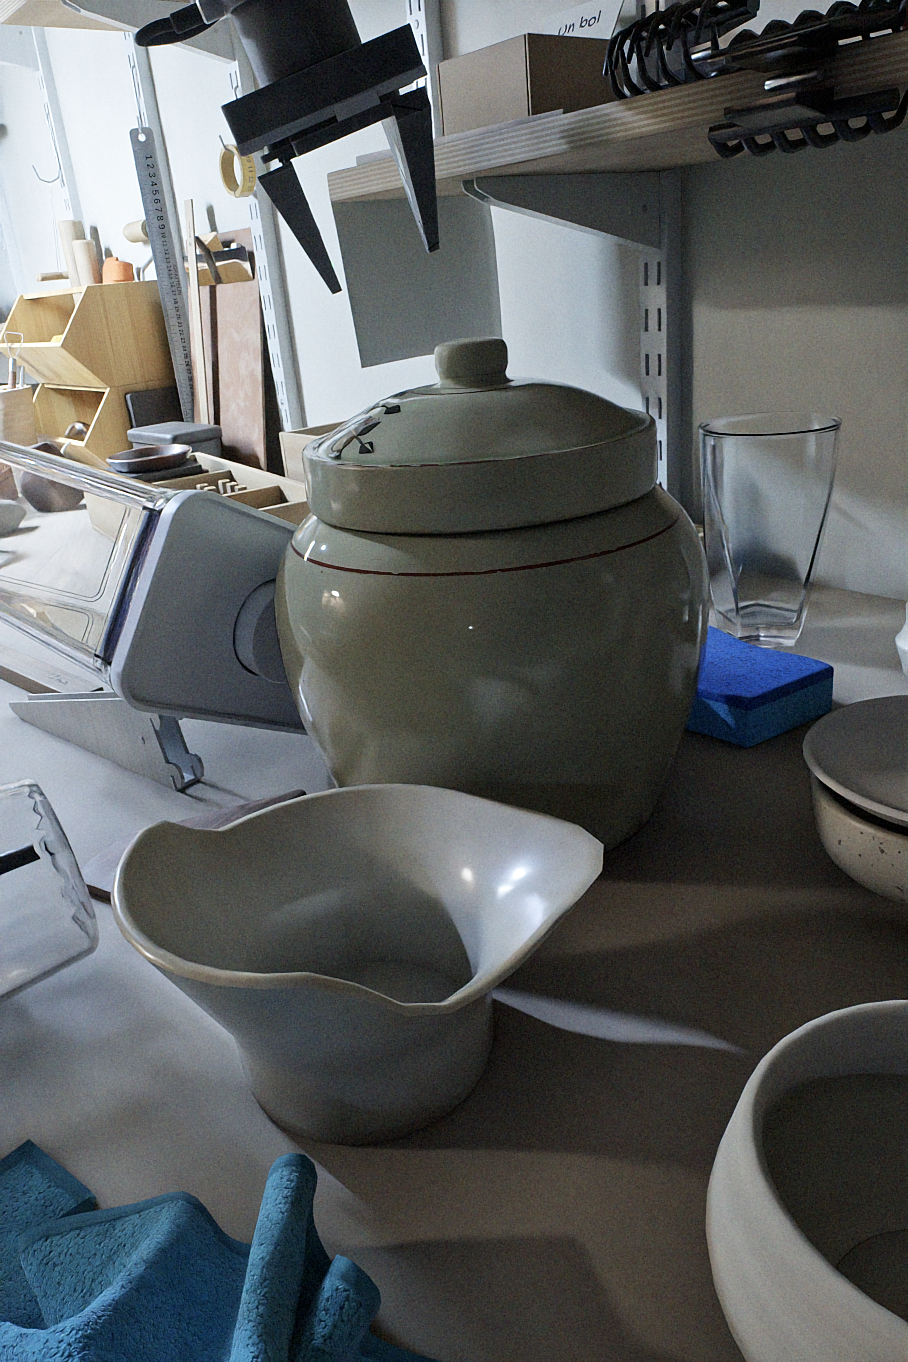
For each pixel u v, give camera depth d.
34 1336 0.198
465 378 0.380
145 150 1.235
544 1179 0.267
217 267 1.202
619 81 0.659
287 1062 0.266
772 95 0.414
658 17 0.473
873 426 0.641
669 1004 0.324
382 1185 0.269
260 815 0.342
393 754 0.367
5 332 1.366
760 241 0.662
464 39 0.808
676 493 0.776
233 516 0.439
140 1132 0.294
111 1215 0.252
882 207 0.595
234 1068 0.315
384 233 0.731
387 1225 0.258
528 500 0.341
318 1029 0.246
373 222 0.722
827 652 0.585
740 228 0.670
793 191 0.634
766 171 0.644
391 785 0.352
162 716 0.503
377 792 0.351
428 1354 0.226
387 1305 0.238
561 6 0.727
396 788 0.350
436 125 0.844
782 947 0.345
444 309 0.781
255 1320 0.200
